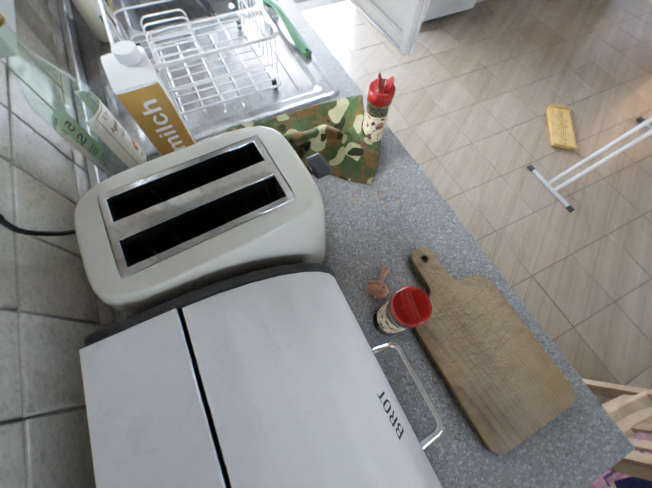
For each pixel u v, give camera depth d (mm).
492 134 1827
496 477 347
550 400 370
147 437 202
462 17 2372
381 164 544
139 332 231
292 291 286
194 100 606
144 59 362
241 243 260
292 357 246
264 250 281
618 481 713
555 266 1456
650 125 1868
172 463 196
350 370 273
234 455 202
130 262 257
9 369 232
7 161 328
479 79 2048
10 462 206
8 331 244
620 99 2004
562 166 1733
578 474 351
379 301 434
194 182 316
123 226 262
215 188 283
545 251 1490
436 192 521
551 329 1322
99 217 267
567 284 1417
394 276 451
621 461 567
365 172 528
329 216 493
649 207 1626
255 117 580
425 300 291
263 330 249
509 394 371
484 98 1966
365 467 225
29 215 322
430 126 1840
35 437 229
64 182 412
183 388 215
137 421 206
